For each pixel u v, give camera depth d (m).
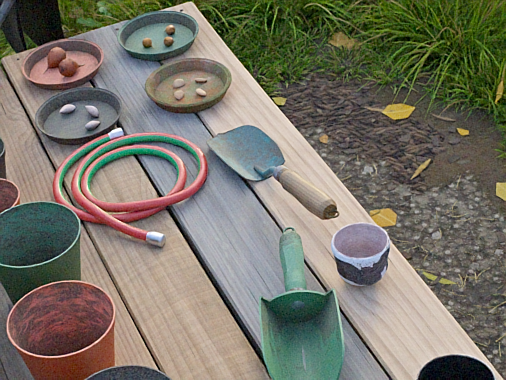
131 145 1.964
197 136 1.960
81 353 1.471
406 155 3.174
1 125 2.034
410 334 1.591
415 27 3.511
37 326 1.574
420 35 3.451
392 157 3.173
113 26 2.239
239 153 1.916
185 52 2.156
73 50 2.183
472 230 2.932
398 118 3.291
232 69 2.103
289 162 1.887
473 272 2.823
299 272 1.622
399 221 2.981
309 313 1.610
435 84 3.349
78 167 1.904
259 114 1.994
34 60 2.161
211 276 1.728
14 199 1.791
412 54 3.492
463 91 3.272
